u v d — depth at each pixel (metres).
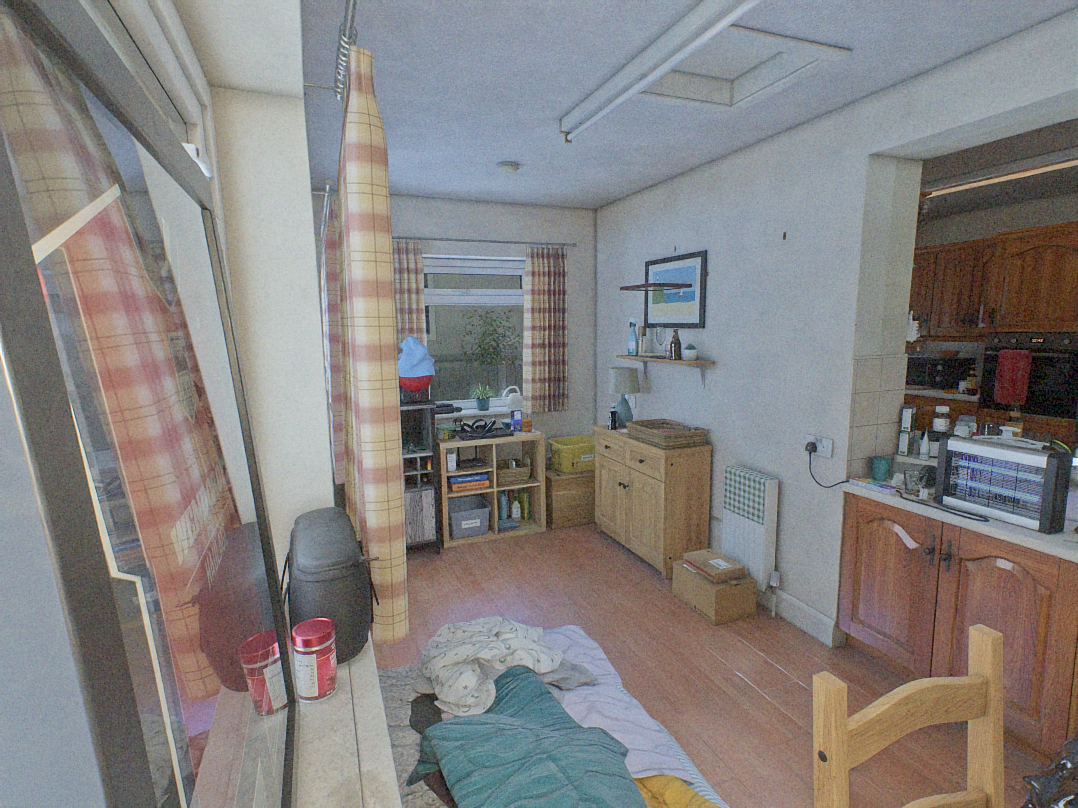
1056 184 4.059
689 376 3.545
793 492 2.832
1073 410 3.937
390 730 1.255
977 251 4.652
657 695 2.345
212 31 0.973
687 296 3.491
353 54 1.149
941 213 5.062
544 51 1.890
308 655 0.970
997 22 1.794
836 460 2.586
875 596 2.469
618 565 3.577
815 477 2.701
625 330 4.228
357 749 0.880
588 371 4.692
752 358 3.029
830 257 2.546
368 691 1.010
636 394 4.144
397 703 1.347
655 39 1.825
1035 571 1.920
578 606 3.072
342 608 1.055
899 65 2.065
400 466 1.286
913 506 2.257
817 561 2.727
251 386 1.292
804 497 2.771
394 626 1.313
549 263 4.318
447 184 3.657
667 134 2.743
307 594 1.039
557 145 2.882
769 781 1.918
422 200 4.011
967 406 4.542
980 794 1.014
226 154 1.217
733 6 1.545
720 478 3.337
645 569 3.516
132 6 0.701
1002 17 1.766
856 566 2.552
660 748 1.173
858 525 2.524
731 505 3.119
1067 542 1.865
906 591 2.338
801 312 2.712
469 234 4.168
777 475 2.922
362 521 1.357
